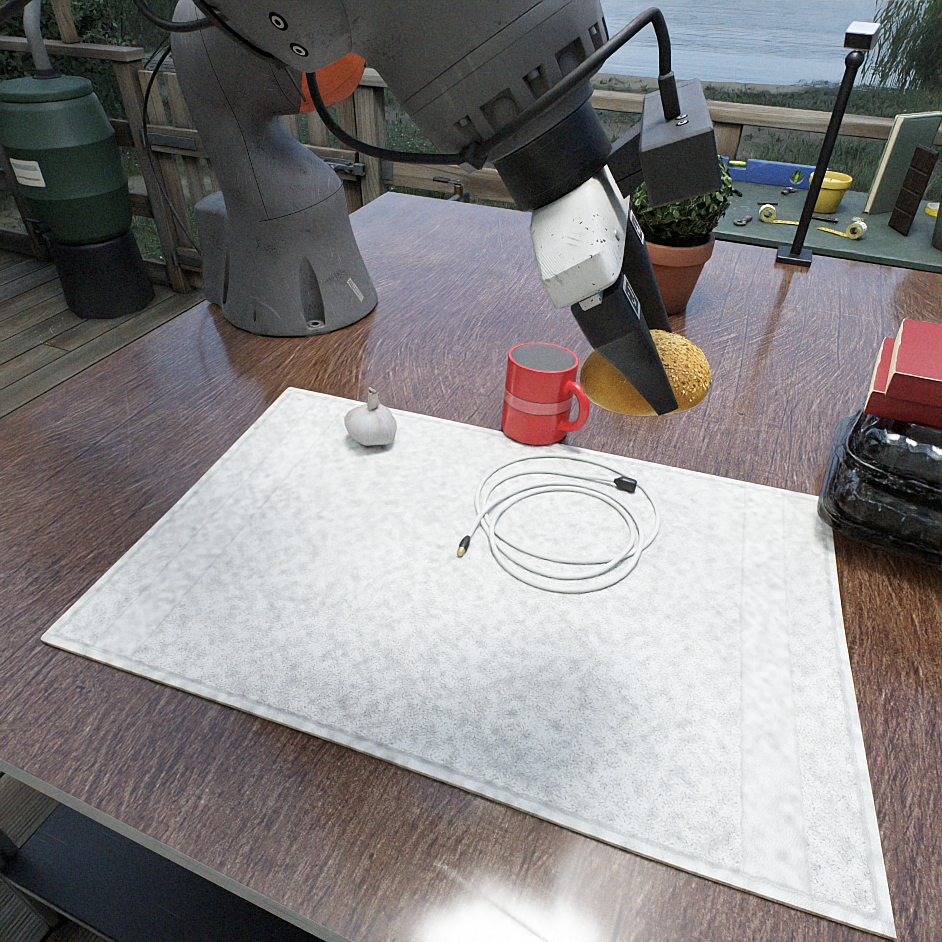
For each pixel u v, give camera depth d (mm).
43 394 2313
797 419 866
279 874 446
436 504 725
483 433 826
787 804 482
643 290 422
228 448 803
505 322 1063
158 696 547
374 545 676
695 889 443
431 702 542
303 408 863
